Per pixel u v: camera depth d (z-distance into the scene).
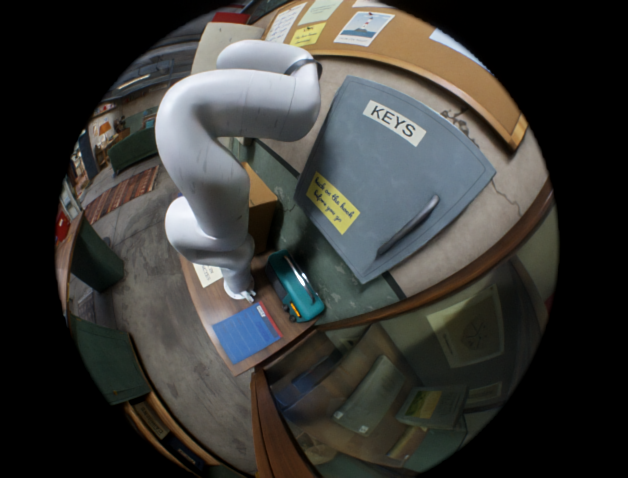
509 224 0.059
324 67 0.159
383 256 0.200
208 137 0.085
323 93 0.209
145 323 0.651
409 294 0.257
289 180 0.424
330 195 0.235
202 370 0.722
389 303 0.306
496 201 0.074
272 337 0.452
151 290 0.851
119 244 0.770
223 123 0.086
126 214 0.969
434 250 0.192
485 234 0.105
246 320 0.453
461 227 0.141
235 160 0.123
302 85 0.079
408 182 0.135
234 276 0.342
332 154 0.197
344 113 0.148
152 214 1.223
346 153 0.180
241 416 0.572
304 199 0.287
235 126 0.095
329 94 0.202
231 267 0.298
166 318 0.814
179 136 0.058
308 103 0.091
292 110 0.094
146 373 0.360
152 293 0.844
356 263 0.246
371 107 0.117
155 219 1.219
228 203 0.131
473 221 0.120
